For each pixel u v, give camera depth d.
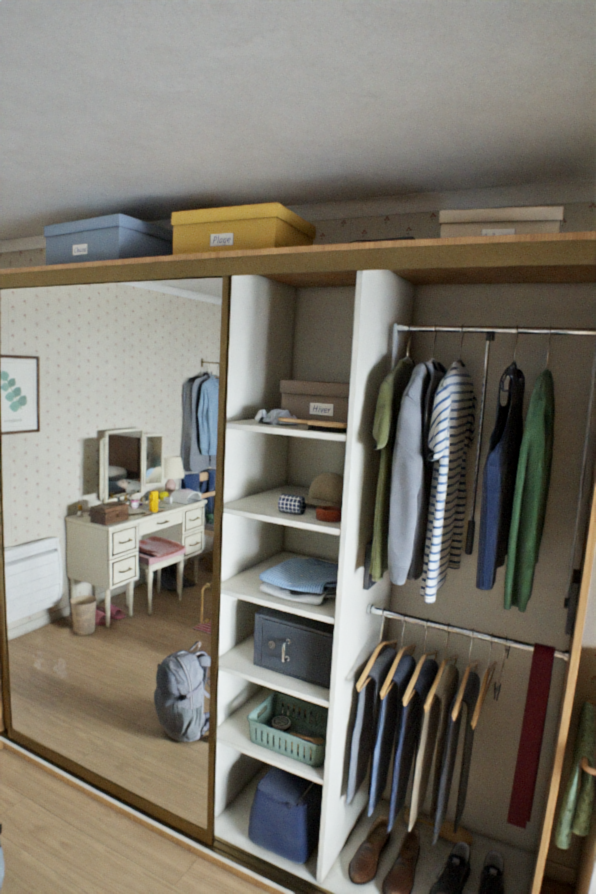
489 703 2.092
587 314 1.820
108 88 1.324
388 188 1.973
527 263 1.349
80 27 1.070
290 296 2.268
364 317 1.676
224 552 2.045
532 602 1.987
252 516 1.892
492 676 1.957
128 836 2.170
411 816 1.834
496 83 1.212
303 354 2.317
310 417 1.998
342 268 1.573
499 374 1.969
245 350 2.024
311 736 2.088
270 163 1.790
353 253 1.553
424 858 2.032
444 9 0.968
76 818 2.240
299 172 1.861
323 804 1.867
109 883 1.949
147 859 2.067
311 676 1.928
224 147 1.674
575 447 1.876
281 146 1.647
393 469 1.663
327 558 2.355
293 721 2.172
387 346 1.882
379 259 1.521
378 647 1.962
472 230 1.578
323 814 1.871
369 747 2.083
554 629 1.960
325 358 2.273
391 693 1.975
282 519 1.838
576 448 1.875
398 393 1.751
